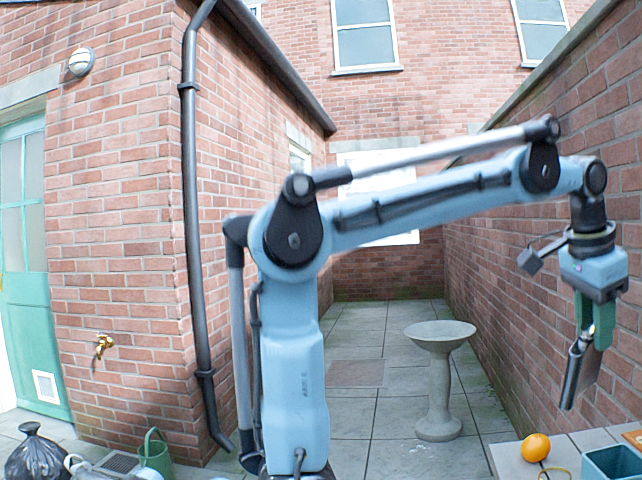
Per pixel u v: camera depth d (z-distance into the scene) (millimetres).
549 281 1645
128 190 1922
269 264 342
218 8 2333
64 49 1986
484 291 3096
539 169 375
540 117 1611
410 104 6061
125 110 1912
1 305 2371
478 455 1886
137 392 1967
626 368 934
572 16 5500
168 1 1856
